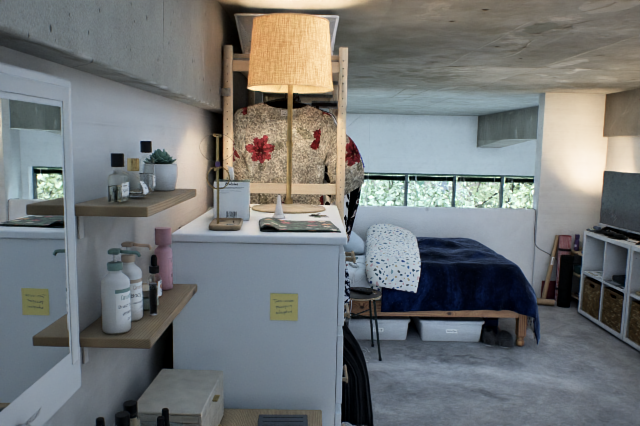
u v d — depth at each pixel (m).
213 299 1.575
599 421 3.113
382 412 3.189
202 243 1.555
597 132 5.489
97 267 1.213
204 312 1.579
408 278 4.152
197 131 2.211
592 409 3.258
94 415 1.206
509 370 3.825
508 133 8.236
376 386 3.535
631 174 4.584
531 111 7.357
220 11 2.262
